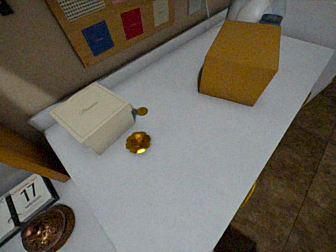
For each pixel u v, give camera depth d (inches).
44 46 12.83
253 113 16.42
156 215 11.31
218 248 36.59
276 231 37.95
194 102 17.78
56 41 13.23
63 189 17.23
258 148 14.03
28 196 16.04
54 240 13.27
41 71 13.70
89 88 14.94
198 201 11.72
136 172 13.28
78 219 15.43
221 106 17.22
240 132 15.12
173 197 11.97
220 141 14.64
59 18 12.20
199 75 20.64
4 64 11.69
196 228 10.73
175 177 12.86
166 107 17.54
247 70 13.77
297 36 25.92
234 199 11.68
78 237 14.55
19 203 15.68
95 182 12.95
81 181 13.05
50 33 12.62
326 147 50.19
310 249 35.69
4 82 12.30
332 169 46.01
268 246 36.36
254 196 42.76
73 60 15.11
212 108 17.12
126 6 15.46
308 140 51.95
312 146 50.61
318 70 20.05
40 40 12.42
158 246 10.25
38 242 12.66
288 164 47.52
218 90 17.03
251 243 36.84
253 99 16.00
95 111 13.12
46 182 17.48
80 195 16.76
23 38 11.63
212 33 27.43
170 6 19.44
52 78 14.67
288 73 19.99
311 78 19.21
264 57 13.78
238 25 17.75
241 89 15.65
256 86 14.66
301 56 22.04
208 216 11.12
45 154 16.60
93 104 13.62
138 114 17.07
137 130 15.86
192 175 12.89
